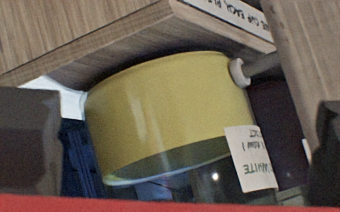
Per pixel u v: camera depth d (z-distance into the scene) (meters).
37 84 0.870
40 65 0.846
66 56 0.833
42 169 0.112
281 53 0.181
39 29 0.851
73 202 0.076
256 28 1.011
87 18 0.826
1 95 0.119
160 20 0.790
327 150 0.117
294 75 0.179
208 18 0.868
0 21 0.875
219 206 0.077
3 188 0.113
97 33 0.819
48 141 0.114
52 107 0.120
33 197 0.077
